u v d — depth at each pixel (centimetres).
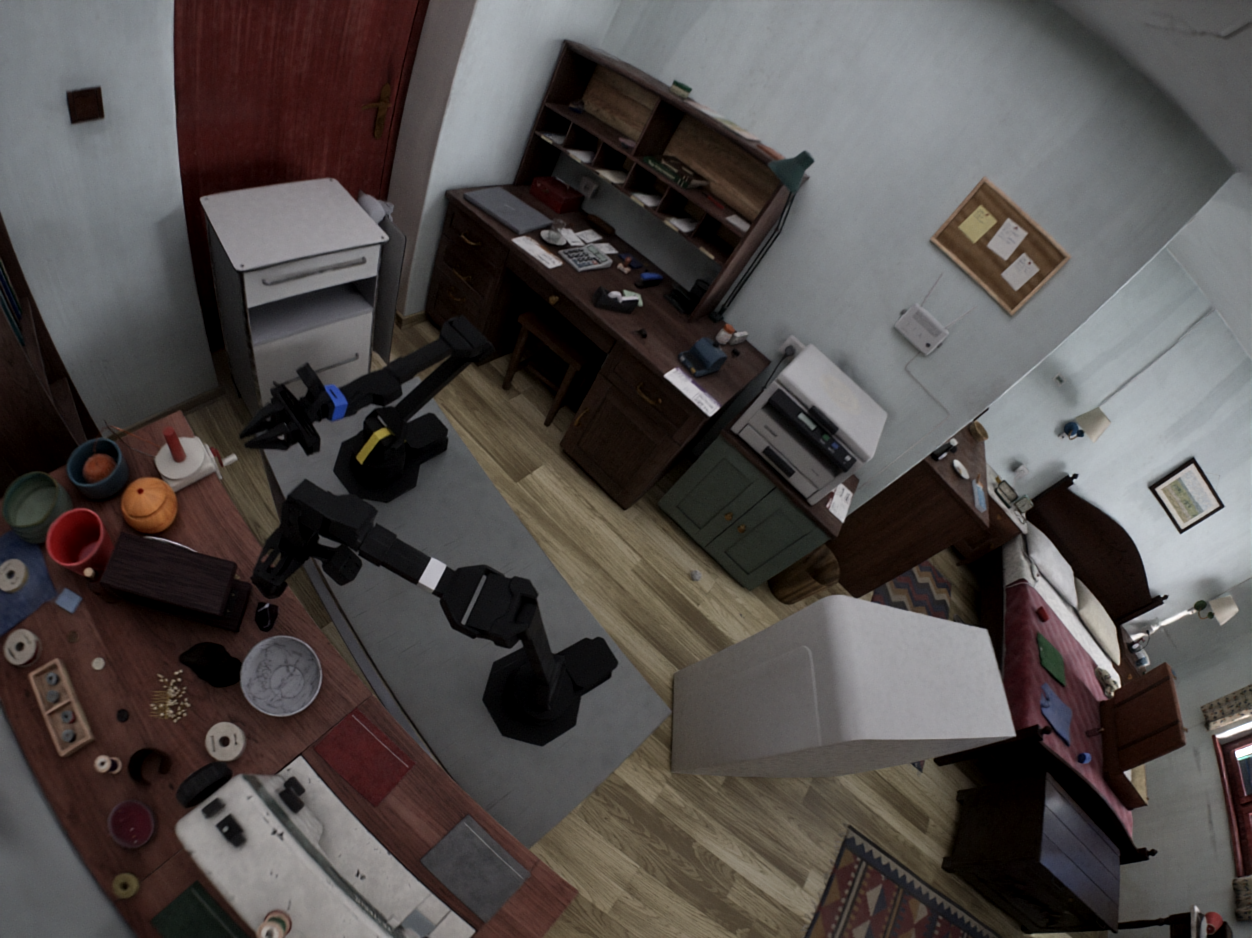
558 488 210.1
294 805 47.2
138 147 81.1
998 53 103.3
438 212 190.2
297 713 64.9
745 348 199.7
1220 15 39.3
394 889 54.9
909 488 202.9
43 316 84.9
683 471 249.6
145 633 59.1
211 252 116.8
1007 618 233.8
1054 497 277.9
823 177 156.9
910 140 133.5
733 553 207.5
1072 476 265.3
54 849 32.4
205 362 146.9
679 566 211.8
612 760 92.8
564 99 184.4
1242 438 183.2
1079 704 196.4
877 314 169.4
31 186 63.7
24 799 33.3
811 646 115.4
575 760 90.0
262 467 156.1
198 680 59.9
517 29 142.1
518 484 202.5
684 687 163.5
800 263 177.9
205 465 77.9
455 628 62.4
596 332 174.5
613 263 197.1
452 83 144.1
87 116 64.9
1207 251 133.7
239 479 149.3
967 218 133.8
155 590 55.0
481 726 86.9
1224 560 209.7
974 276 140.7
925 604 270.6
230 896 30.8
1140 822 193.3
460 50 135.3
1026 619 221.3
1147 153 90.1
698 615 200.1
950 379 162.9
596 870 123.6
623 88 178.9
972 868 150.3
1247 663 192.6
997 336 145.8
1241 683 188.7
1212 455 199.9
